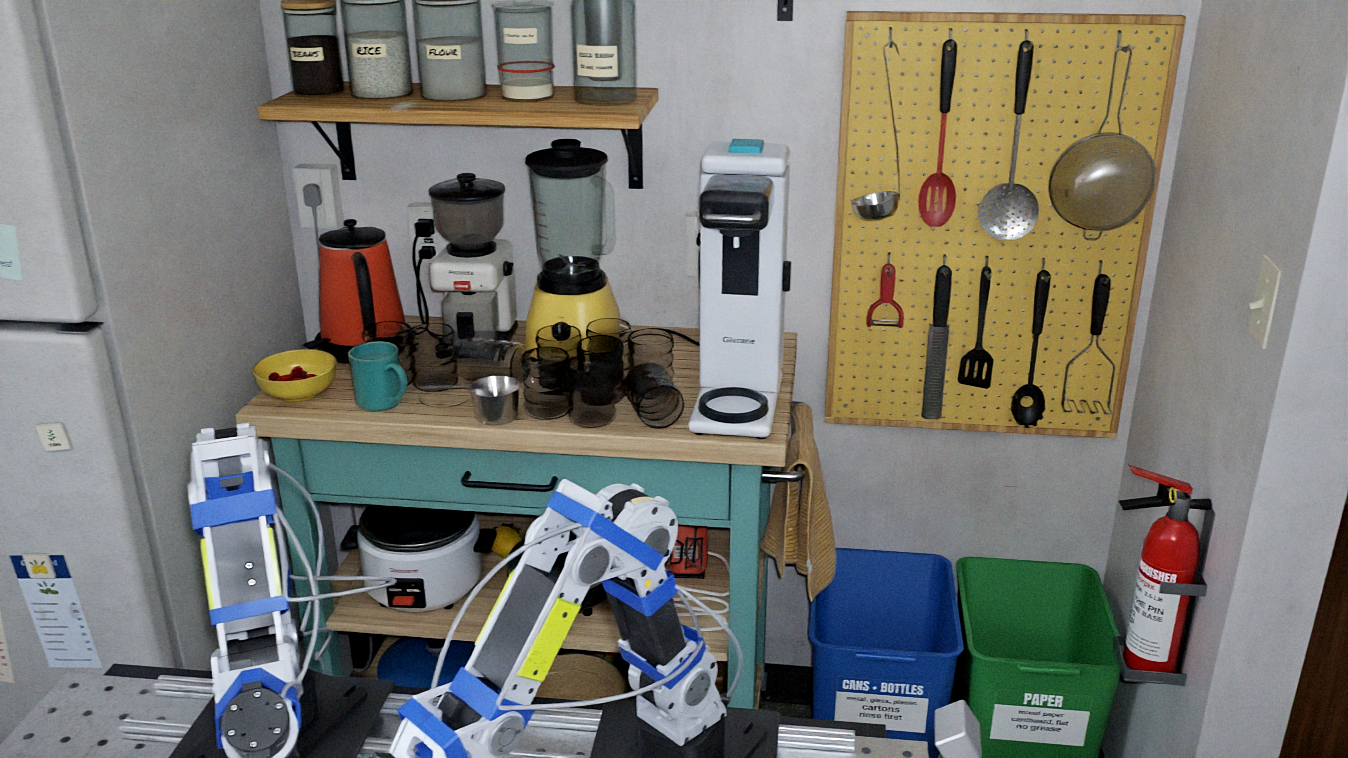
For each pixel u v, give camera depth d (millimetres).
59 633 1941
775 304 1944
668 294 2354
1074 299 2228
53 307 1692
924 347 2306
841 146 2165
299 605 2195
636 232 2310
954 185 2171
